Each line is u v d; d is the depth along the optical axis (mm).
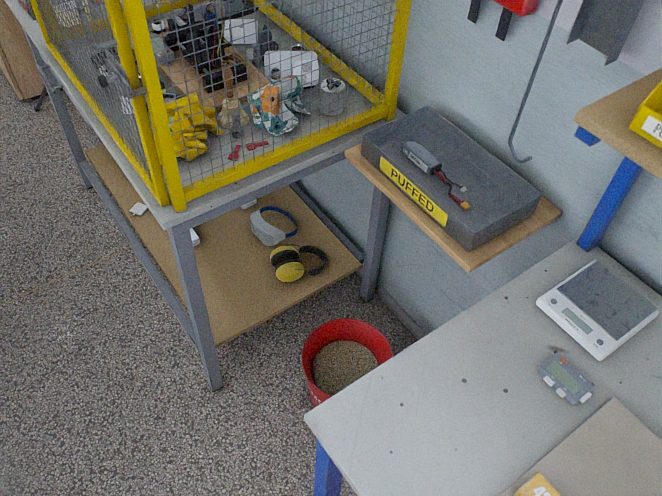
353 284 2220
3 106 2840
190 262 1404
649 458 896
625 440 913
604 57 1023
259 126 1470
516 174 1235
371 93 1513
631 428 927
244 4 1821
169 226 1267
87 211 2411
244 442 1806
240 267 2000
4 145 2656
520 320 1063
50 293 2138
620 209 1131
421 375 983
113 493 1693
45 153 2631
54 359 1965
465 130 1401
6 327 2038
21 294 2130
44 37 1625
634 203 1099
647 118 736
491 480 873
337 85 1471
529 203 1185
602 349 1003
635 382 990
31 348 1988
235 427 1836
